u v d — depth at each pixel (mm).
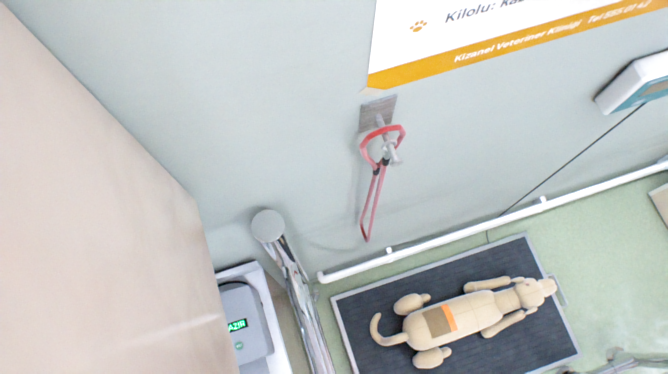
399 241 1724
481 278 1923
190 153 568
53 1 306
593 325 1915
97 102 395
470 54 558
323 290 1980
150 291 381
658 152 1752
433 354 1743
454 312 1731
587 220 2051
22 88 274
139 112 455
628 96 779
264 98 506
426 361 1746
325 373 993
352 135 675
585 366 1867
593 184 1990
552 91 769
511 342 1844
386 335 1861
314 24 417
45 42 336
